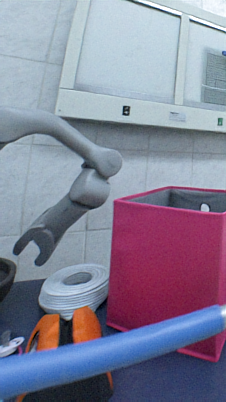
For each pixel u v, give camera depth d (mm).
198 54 993
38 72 729
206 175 1005
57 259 676
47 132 409
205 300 384
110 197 792
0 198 624
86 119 735
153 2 905
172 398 289
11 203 637
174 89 910
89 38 767
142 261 433
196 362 357
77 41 735
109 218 779
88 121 784
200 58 995
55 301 431
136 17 868
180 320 203
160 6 919
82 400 250
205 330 203
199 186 980
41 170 695
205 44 1020
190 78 955
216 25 1057
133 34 853
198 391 303
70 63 715
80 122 777
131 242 447
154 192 643
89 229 740
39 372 134
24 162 673
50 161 712
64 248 692
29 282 541
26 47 718
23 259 628
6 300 454
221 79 1024
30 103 705
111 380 285
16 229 633
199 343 373
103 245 755
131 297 424
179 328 195
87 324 336
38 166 692
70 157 745
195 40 996
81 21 749
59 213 459
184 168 956
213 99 999
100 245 750
